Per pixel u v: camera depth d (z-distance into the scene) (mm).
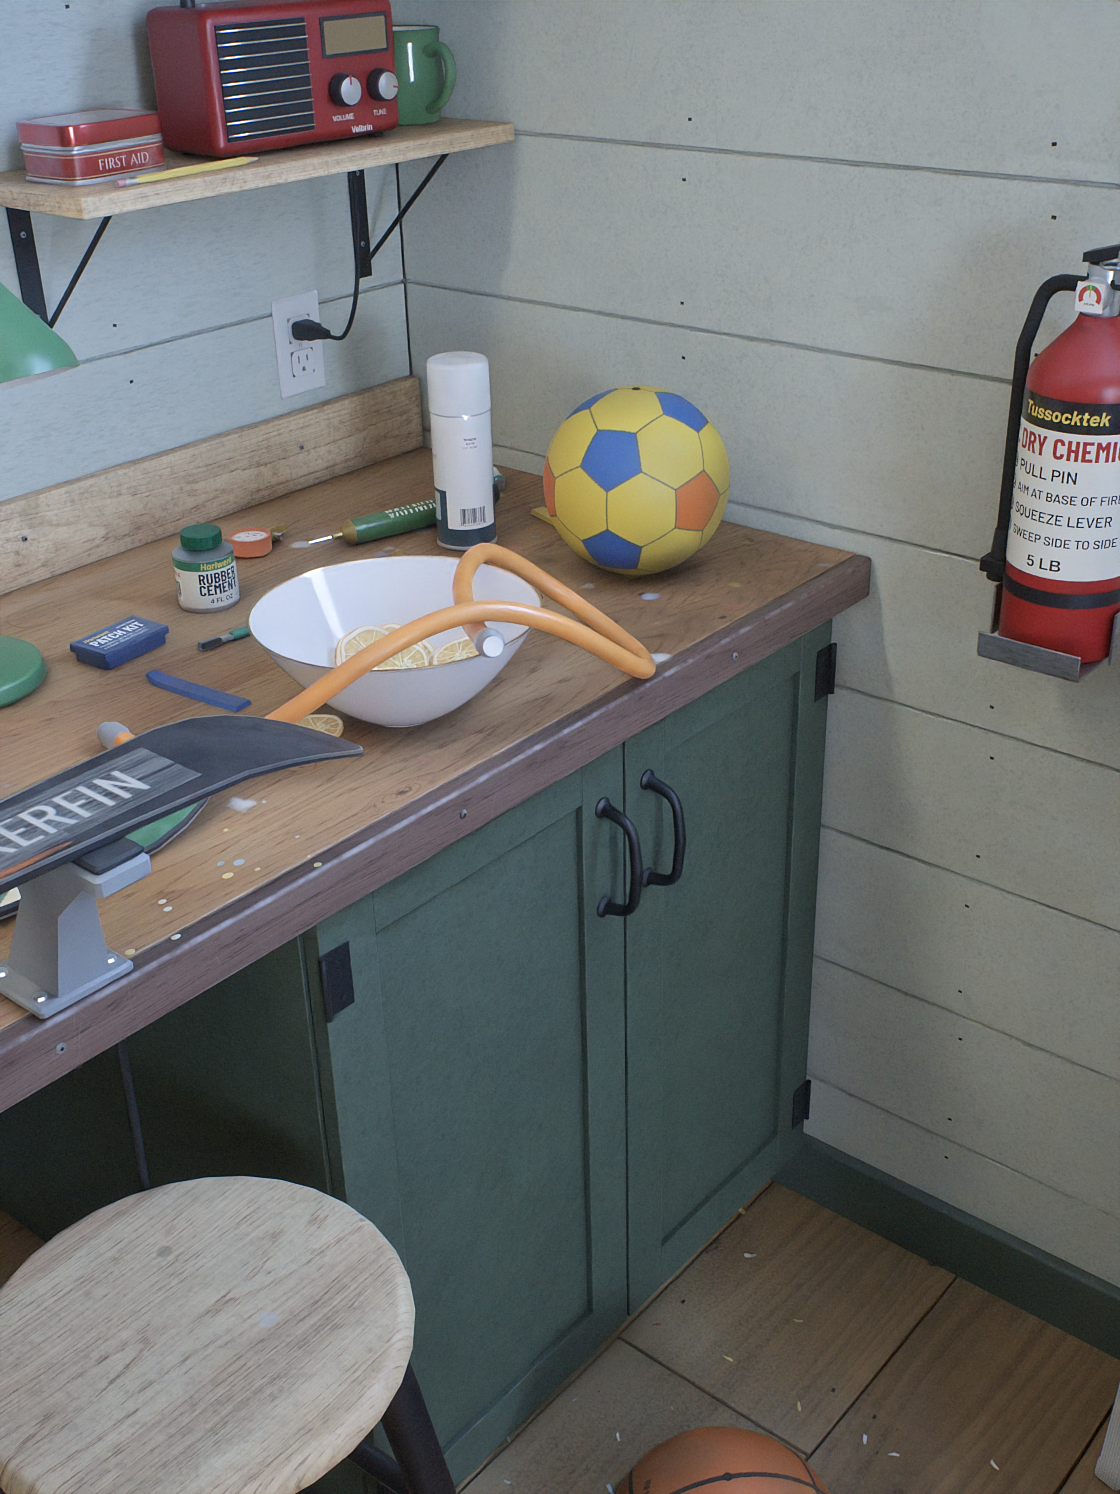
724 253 1718
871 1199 2087
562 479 1618
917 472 1668
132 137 1523
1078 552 1453
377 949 1344
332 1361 1163
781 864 1857
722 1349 1946
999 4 1441
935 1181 2026
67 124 1479
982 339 1569
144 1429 1117
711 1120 1906
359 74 1679
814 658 1760
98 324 1716
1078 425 1403
